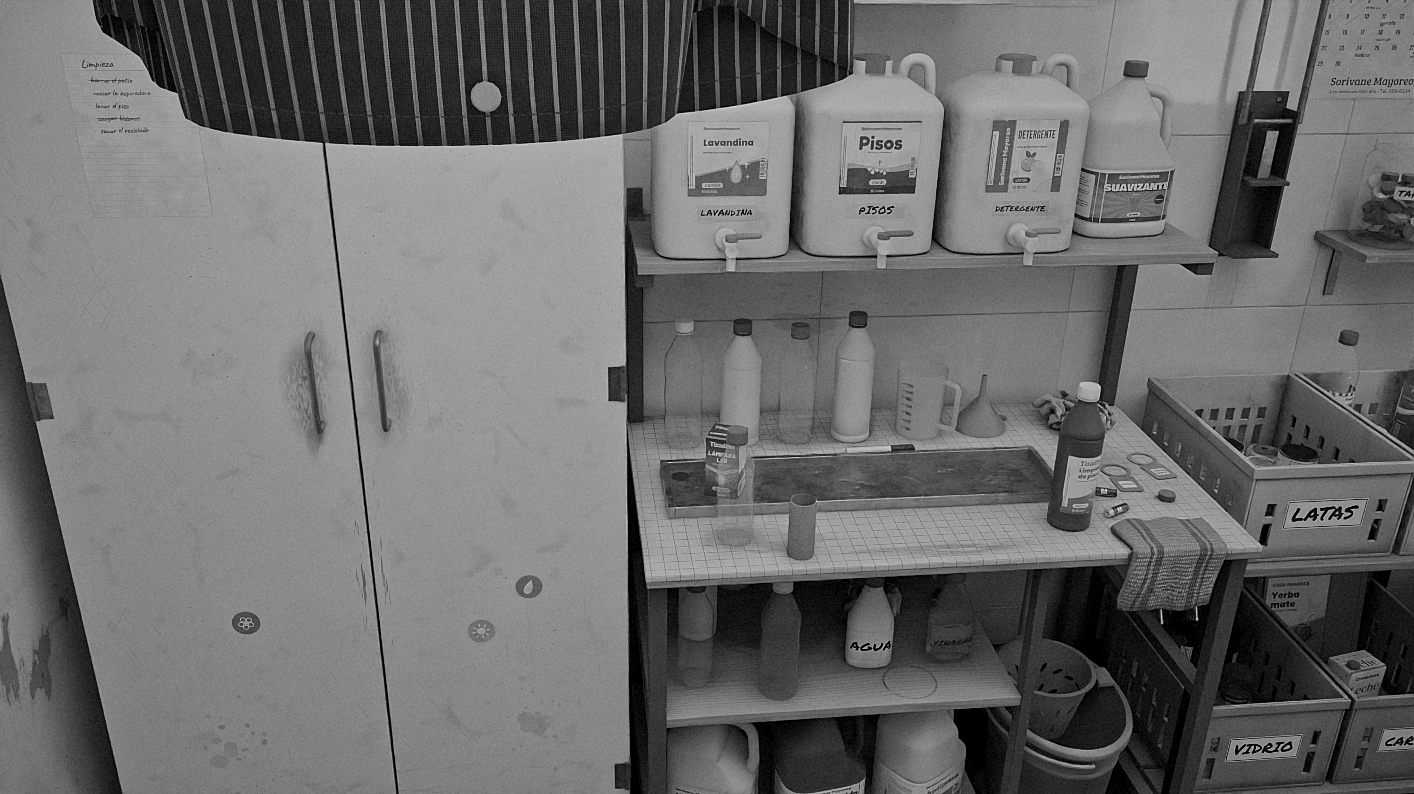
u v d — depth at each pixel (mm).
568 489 1845
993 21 2190
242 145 1576
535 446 1808
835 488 2137
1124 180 2101
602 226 1681
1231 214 2342
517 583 1902
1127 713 2326
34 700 1851
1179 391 2507
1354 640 2803
